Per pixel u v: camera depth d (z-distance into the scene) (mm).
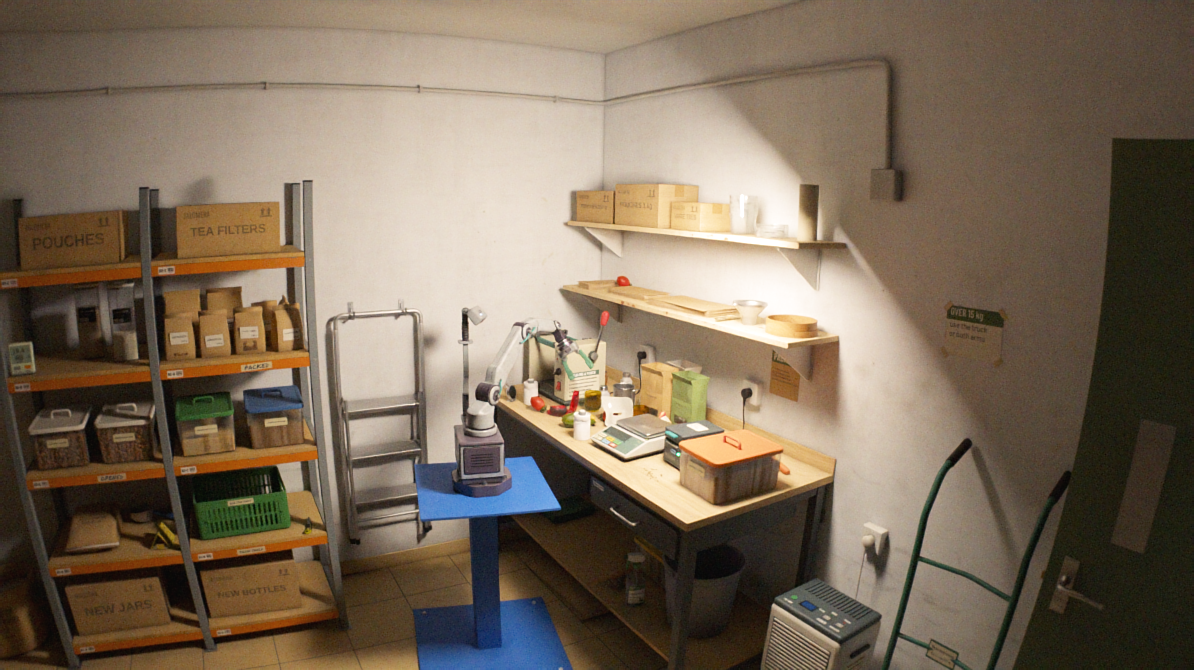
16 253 2093
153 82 2316
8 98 1992
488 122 3110
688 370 2779
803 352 2312
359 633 2639
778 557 2533
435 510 2272
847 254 2167
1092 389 1206
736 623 2462
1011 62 1542
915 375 1957
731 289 2694
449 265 3138
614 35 2932
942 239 1835
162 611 2290
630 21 2670
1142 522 1096
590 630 2764
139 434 2168
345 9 2387
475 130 3085
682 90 2817
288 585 2554
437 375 3198
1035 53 1470
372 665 2432
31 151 2094
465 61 2997
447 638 2644
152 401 2388
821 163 2226
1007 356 1665
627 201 2891
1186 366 1019
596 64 3341
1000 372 1687
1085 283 1434
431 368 3177
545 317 3442
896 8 1854
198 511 2342
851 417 2196
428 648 2564
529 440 3515
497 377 2481
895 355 2022
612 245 3330
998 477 1695
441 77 2955
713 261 2777
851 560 2204
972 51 1647
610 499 2330
